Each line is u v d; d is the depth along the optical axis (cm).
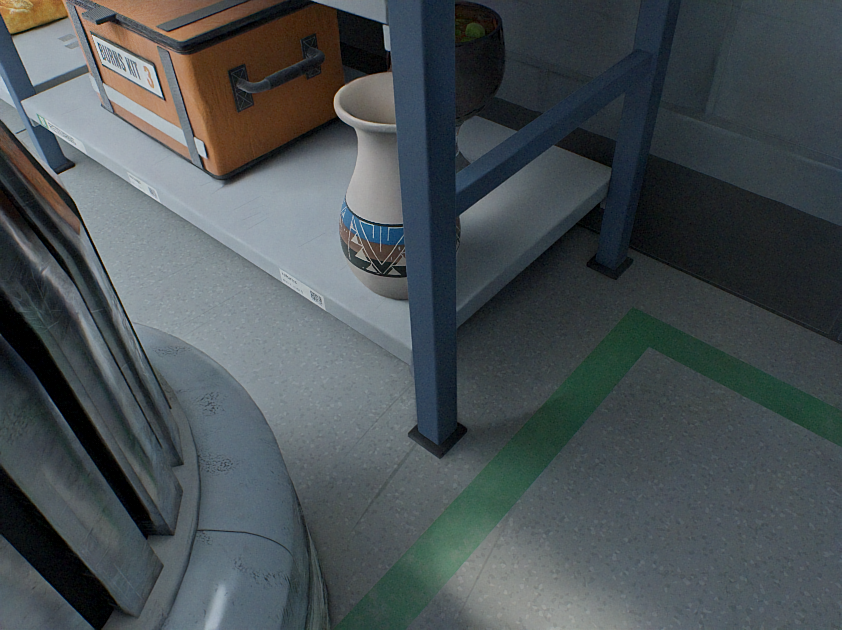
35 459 27.6
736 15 70.0
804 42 66.7
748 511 67.9
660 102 81.4
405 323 68.8
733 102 75.1
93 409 31.7
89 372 31.2
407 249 56.7
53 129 103.6
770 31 68.3
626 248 92.2
